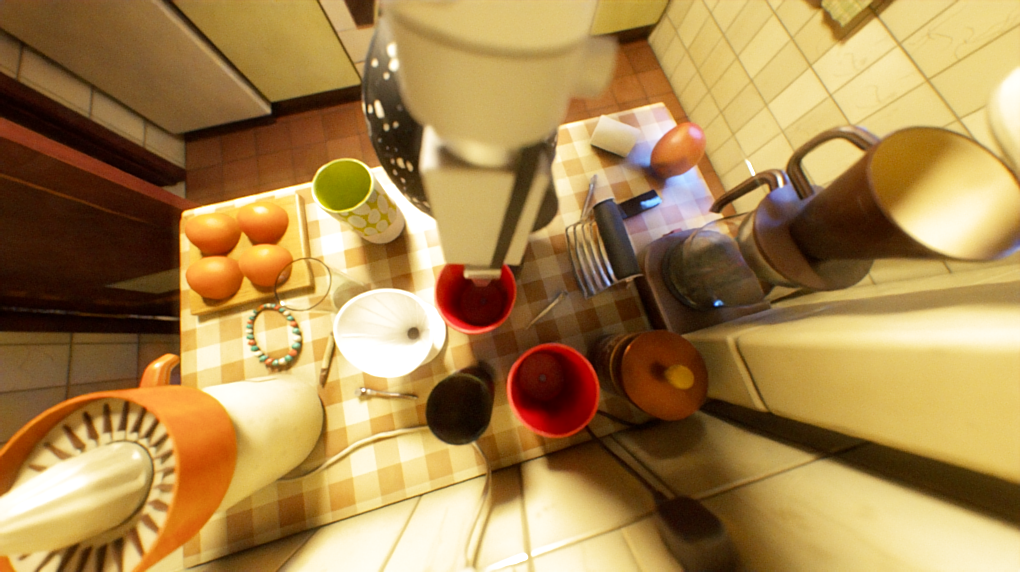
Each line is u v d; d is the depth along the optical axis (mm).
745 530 166
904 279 801
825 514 161
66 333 796
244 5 922
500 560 195
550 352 337
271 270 346
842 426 175
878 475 177
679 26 1281
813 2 831
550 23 64
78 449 196
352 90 1342
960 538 131
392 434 330
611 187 418
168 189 1250
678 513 158
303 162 1290
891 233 152
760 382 225
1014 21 559
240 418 243
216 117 1216
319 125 1339
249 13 943
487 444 334
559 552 187
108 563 179
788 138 984
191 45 964
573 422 263
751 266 237
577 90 99
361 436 335
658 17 1349
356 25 1045
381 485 323
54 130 923
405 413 341
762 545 154
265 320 366
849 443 213
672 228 403
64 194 455
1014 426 113
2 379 677
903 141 169
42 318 758
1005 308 133
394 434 330
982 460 123
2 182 419
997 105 115
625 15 1296
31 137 380
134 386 907
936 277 718
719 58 1143
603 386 312
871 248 168
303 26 1016
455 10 59
